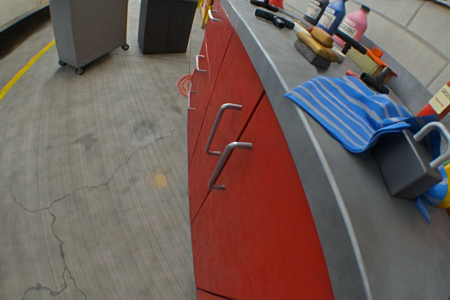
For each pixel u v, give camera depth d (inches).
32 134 33.49
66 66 51.00
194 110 37.15
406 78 18.84
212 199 19.39
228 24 19.19
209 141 16.23
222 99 18.68
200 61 36.91
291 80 8.21
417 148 5.08
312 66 10.98
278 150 8.90
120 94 51.27
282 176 8.42
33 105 37.80
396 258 3.96
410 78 18.25
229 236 13.99
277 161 8.91
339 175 5.27
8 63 41.85
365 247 3.92
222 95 18.80
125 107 48.96
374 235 4.26
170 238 33.40
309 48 11.11
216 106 20.71
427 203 6.38
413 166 4.87
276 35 13.06
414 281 3.57
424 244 4.71
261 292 8.69
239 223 12.44
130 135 44.22
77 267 23.58
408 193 5.45
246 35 12.17
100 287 23.28
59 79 46.58
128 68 59.87
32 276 18.61
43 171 30.39
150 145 44.52
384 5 20.48
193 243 29.04
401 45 19.33
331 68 12.71
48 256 22.13
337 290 4.03
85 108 44.03
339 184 5.03
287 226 7.63
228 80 17.31
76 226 27.74
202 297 21.61
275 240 8.31
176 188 40.24
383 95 8.38
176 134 49.15
